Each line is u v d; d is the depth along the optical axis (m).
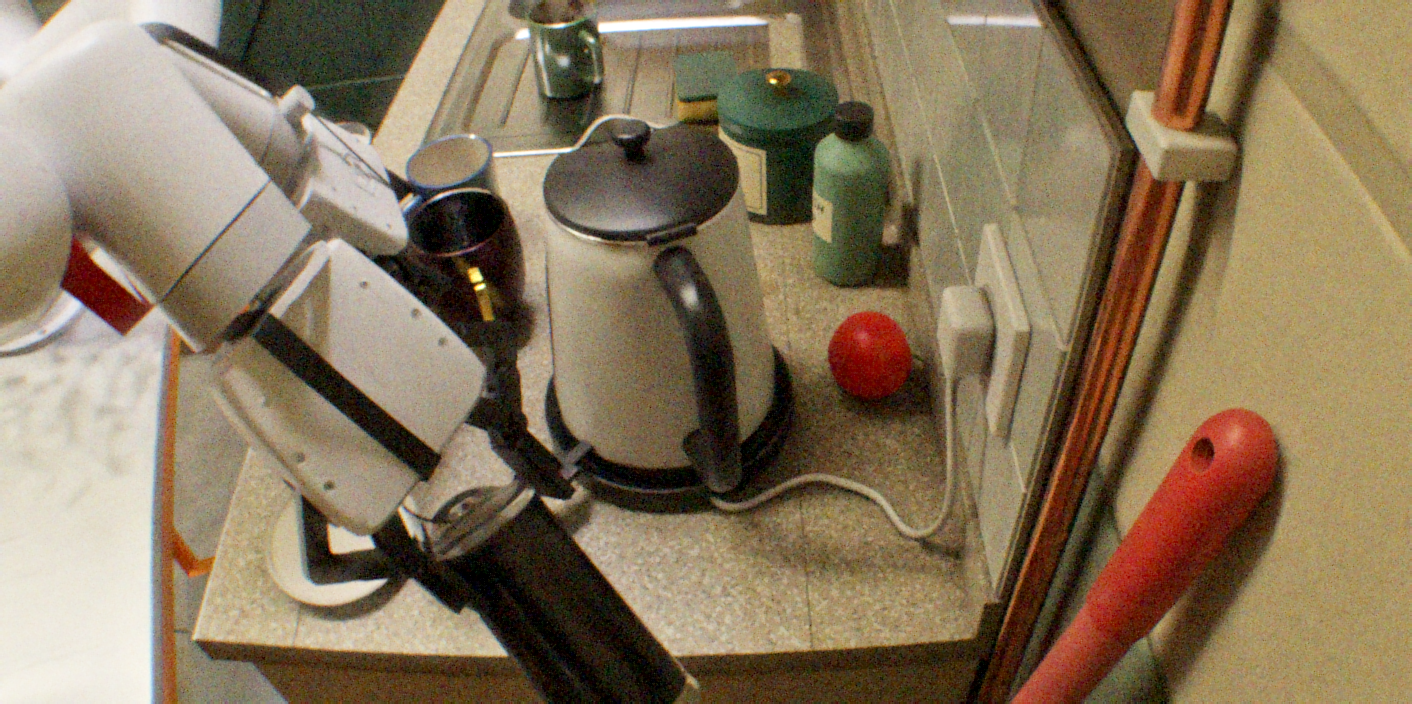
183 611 1.498
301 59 2.189
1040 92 0.457
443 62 1.112
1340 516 0.238
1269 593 0.277
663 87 1.078
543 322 0.804
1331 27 0.229
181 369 1.918
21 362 0.733
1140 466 0.385
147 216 0.312
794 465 0.713
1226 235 0.303
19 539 0.602
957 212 0.657
